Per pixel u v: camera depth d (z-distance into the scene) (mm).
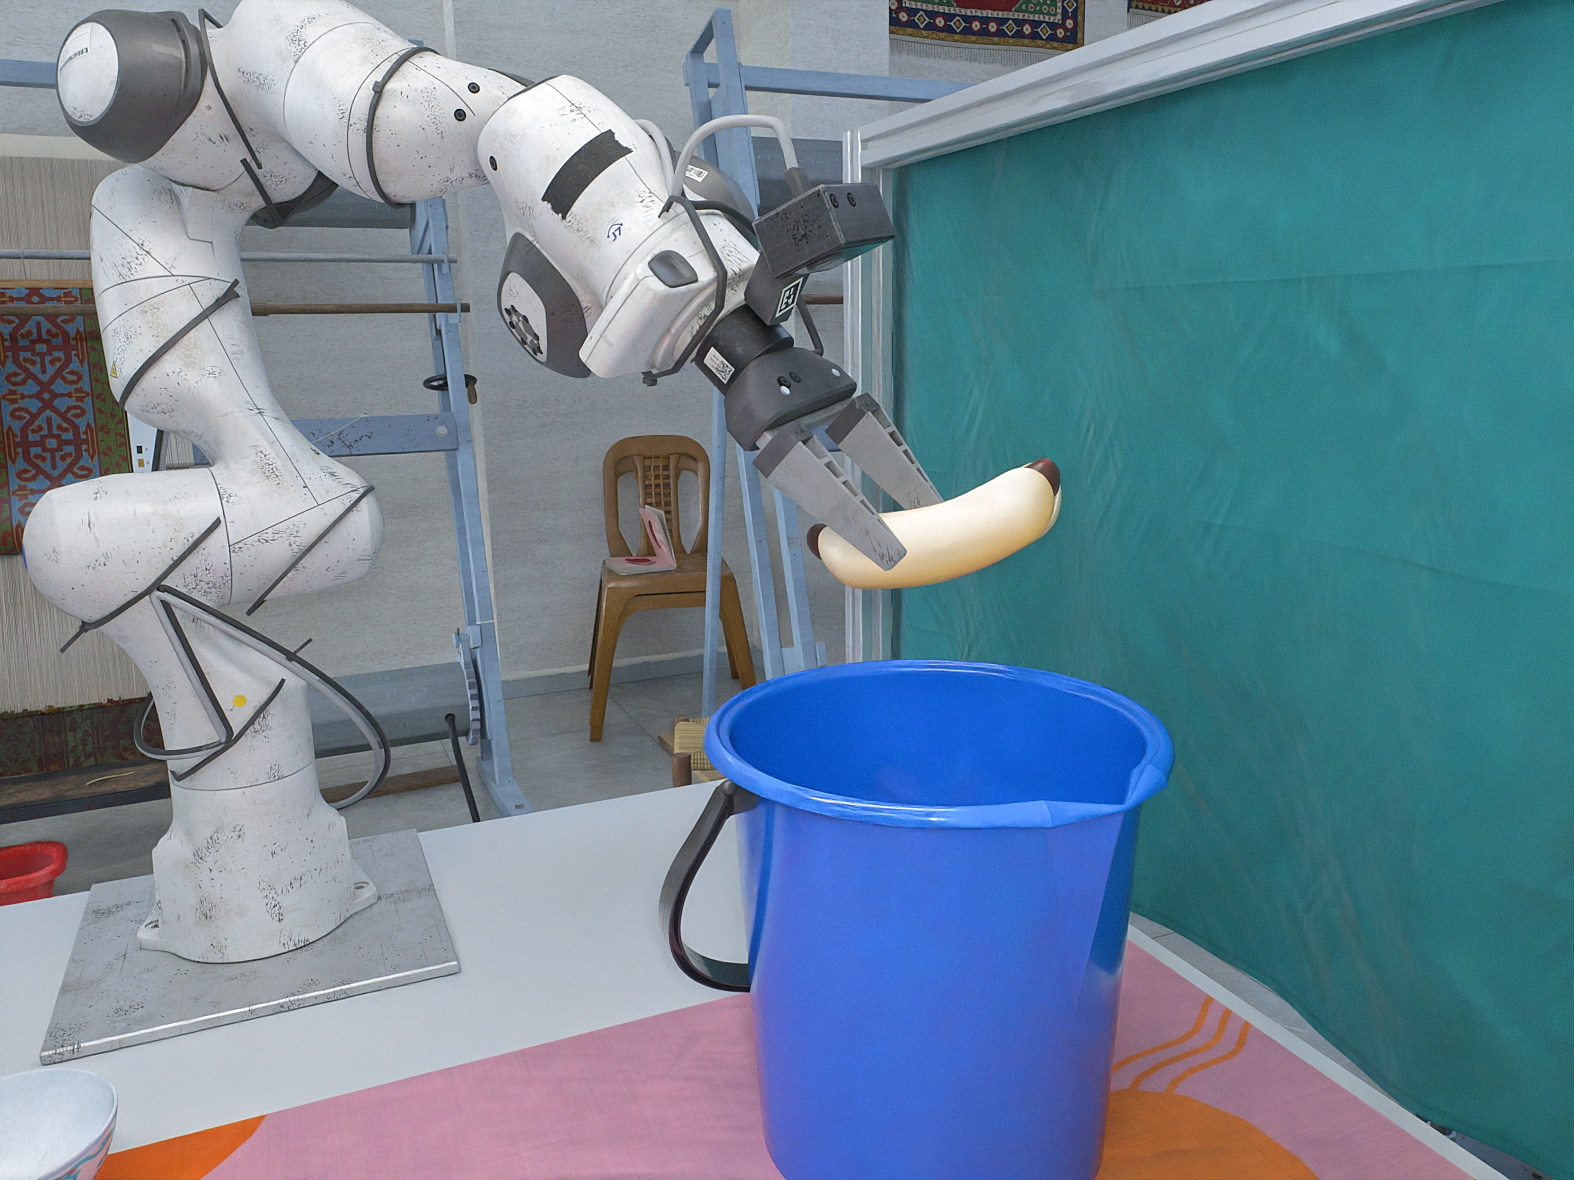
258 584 922
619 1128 751
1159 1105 764
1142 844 997
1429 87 695
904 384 1290
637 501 4129
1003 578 1143
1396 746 751
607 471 3972
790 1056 667
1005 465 1119
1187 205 873
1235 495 866
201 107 851
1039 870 596
